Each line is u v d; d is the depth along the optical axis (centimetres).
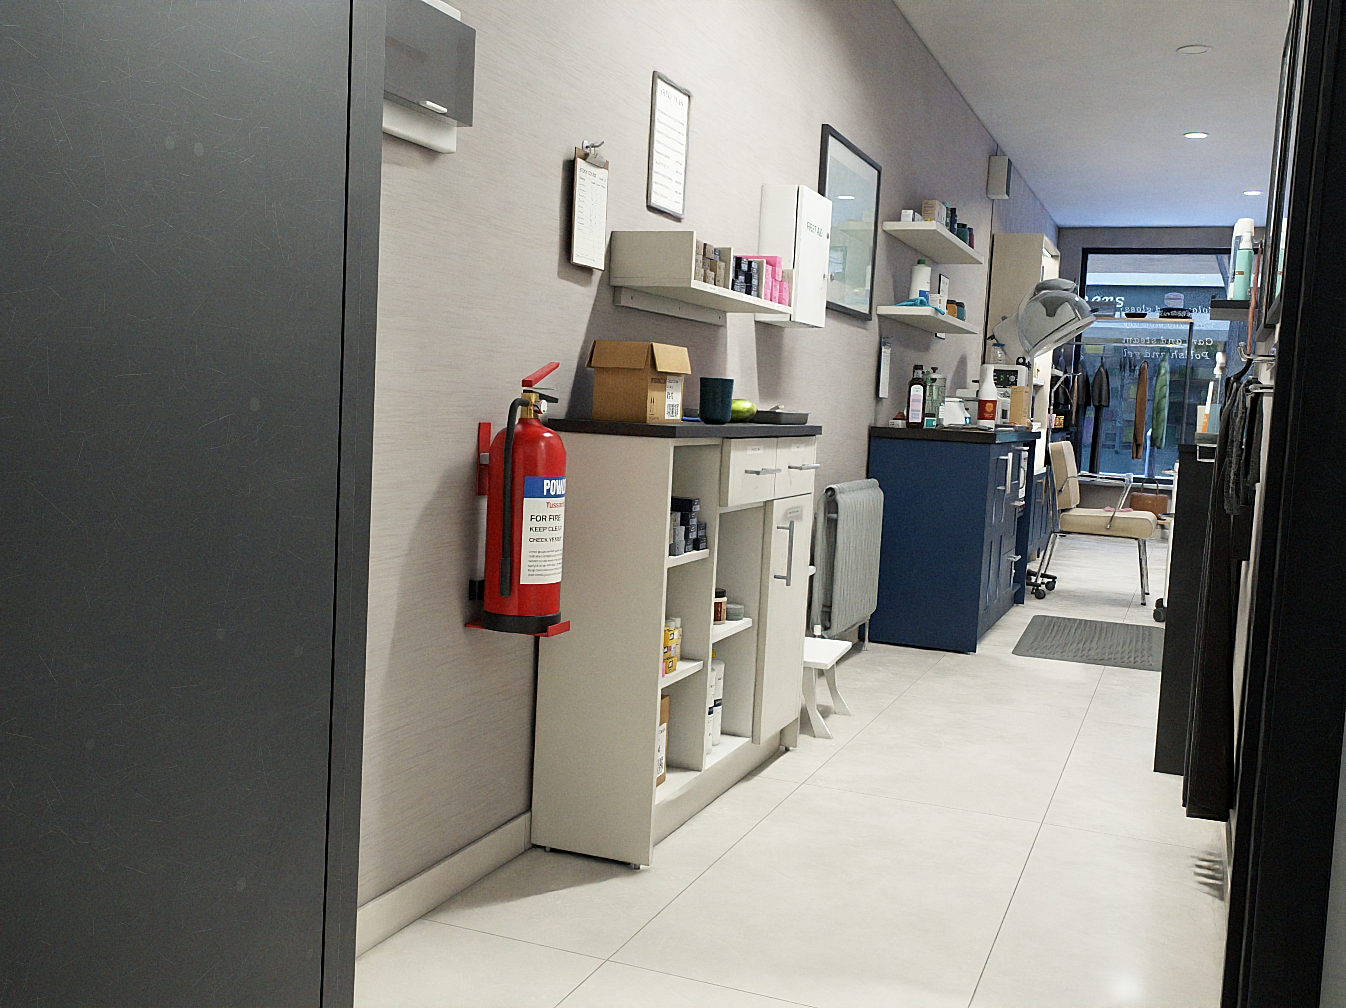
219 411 126.1
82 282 110.5
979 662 515.9
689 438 278.6
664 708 290.0
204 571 126.0
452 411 240.1
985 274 785.0
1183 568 362.8
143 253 116.2
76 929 115.6
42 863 111.7
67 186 108.4
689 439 278.7
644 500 265.7
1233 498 223.1
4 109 102.7
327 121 137.0
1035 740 397.0
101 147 111.2
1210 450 358.1
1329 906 109.8
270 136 129.5
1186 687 364.3
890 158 538.9
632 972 223.3
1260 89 631.5
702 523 296.5
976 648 530.4
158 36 115.9
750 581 333.0
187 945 128.2
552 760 277.0
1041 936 248.3
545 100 263.5
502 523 242.5
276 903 139.7
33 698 109.4
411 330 225.7
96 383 112.6
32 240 105.8
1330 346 106.0
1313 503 107.1
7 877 108.7
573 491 271.5
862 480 497.3
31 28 104.3
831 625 460.4
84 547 112.9
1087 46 571.9
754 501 315.9
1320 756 107.9
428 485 234.5
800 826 304.6
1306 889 108.9
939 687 465.4
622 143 298.7
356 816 159.4
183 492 122.7
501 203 250.6
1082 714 435.2
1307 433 107.1
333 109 137.7
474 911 245.7
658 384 274.6
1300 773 108.5
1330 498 106.5
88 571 113.5
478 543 252.6
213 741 129.0
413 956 225.3
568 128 273.7
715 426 282.9
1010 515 601.0
